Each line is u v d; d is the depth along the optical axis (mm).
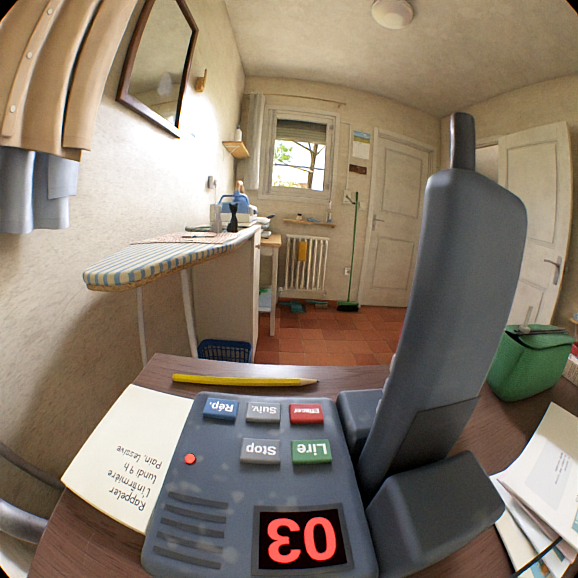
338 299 2738
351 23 975
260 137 2132
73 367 370
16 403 169
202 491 78
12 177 137
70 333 370
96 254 466
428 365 65
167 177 828
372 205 2403
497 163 2500
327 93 1995
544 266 891
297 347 1838
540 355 136
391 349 1878
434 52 994
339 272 2636
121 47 296
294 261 2570
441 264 59
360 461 102
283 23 1058
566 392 139
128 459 101
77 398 368
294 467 98
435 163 2248
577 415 95
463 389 69
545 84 470
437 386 66
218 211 817
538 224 925
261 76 1890
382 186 2415
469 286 55
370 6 752
